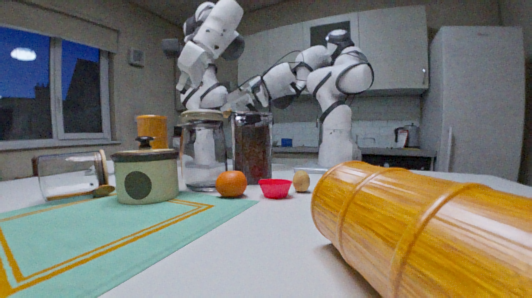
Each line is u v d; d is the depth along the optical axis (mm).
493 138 1172
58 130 1749
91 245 209
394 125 2032
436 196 90
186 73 547
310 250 210
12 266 152
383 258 102
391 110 2020
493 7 1361
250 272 174
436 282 69
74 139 1913
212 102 1007
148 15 2336
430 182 105
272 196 407
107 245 212
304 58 910
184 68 496
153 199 376
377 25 1668
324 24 1880
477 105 1189
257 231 259
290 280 163
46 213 307
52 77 1639
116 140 2234
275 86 783
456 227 72
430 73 1553
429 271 74
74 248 200
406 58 1619
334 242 170
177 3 2250
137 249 207
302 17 2250
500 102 1109
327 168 744
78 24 1648
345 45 860
